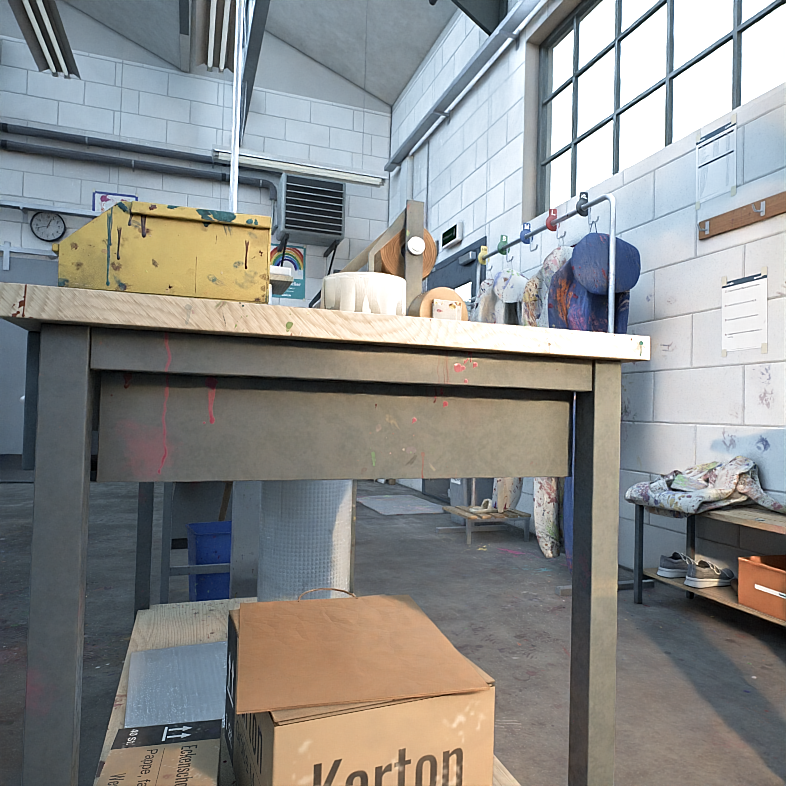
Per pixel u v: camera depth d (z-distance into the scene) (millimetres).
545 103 4127
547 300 3005
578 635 744
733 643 2072
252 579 1981
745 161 2446
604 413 734
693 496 2134
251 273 591
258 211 6480
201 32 3406
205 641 1462
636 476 2978
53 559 534
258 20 4314
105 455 587
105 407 587
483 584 2706
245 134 6445
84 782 1215
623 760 1346
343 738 717
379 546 3410
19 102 5741
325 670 811
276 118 6559
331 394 663
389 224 6930
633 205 3064
